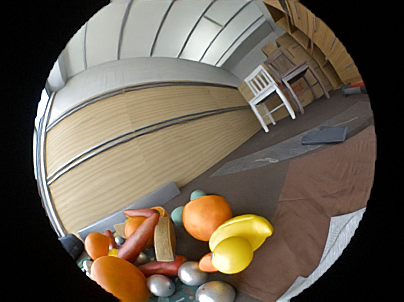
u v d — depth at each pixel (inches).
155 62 46.44
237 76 113.01
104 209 16.89
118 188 22.14
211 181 22.16
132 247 3.38
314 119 14.01
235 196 10.87
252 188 10.33
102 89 25.22
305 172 6.13
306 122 16.64
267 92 36.15
